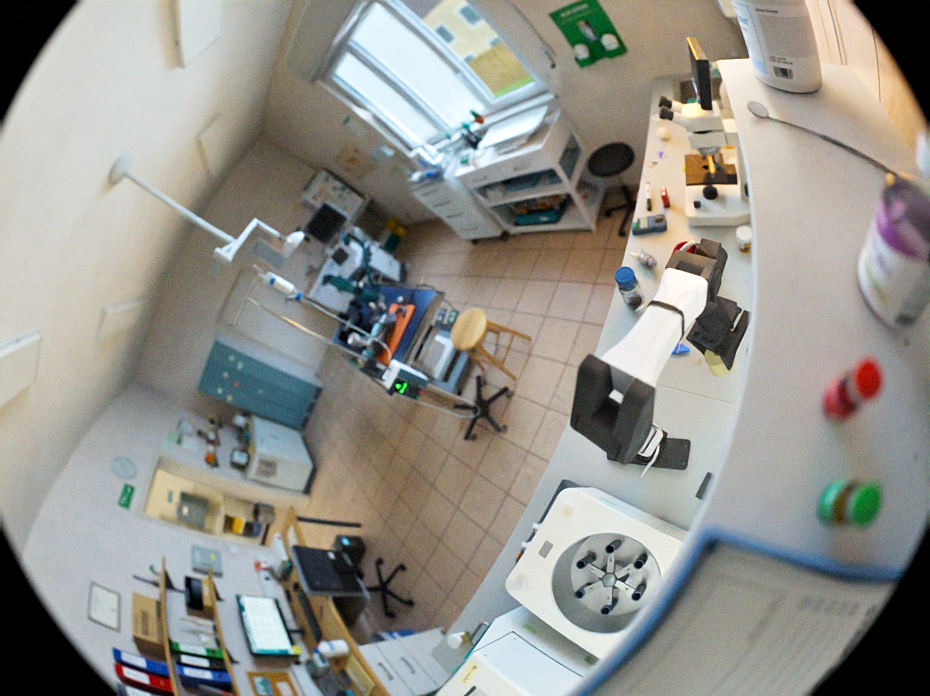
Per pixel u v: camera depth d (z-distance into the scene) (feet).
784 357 0.368
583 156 6.063
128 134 2.221
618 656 0.264
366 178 12.030
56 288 1.771
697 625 0.234
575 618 1.229
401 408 8.958
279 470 9.786
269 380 12.047
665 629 0.269
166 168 4.485
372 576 6.457
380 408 9.722
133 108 1.911
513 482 5.504
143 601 1.476
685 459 1.639
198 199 8.329
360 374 11.740
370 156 10.215
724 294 1.910
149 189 3.114
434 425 7.700
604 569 1.404
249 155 10.746
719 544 0.305
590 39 3.424
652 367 0.907
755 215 0.494
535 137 5.397
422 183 8.020
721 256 1.200
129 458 4.881
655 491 1.704
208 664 1.335
